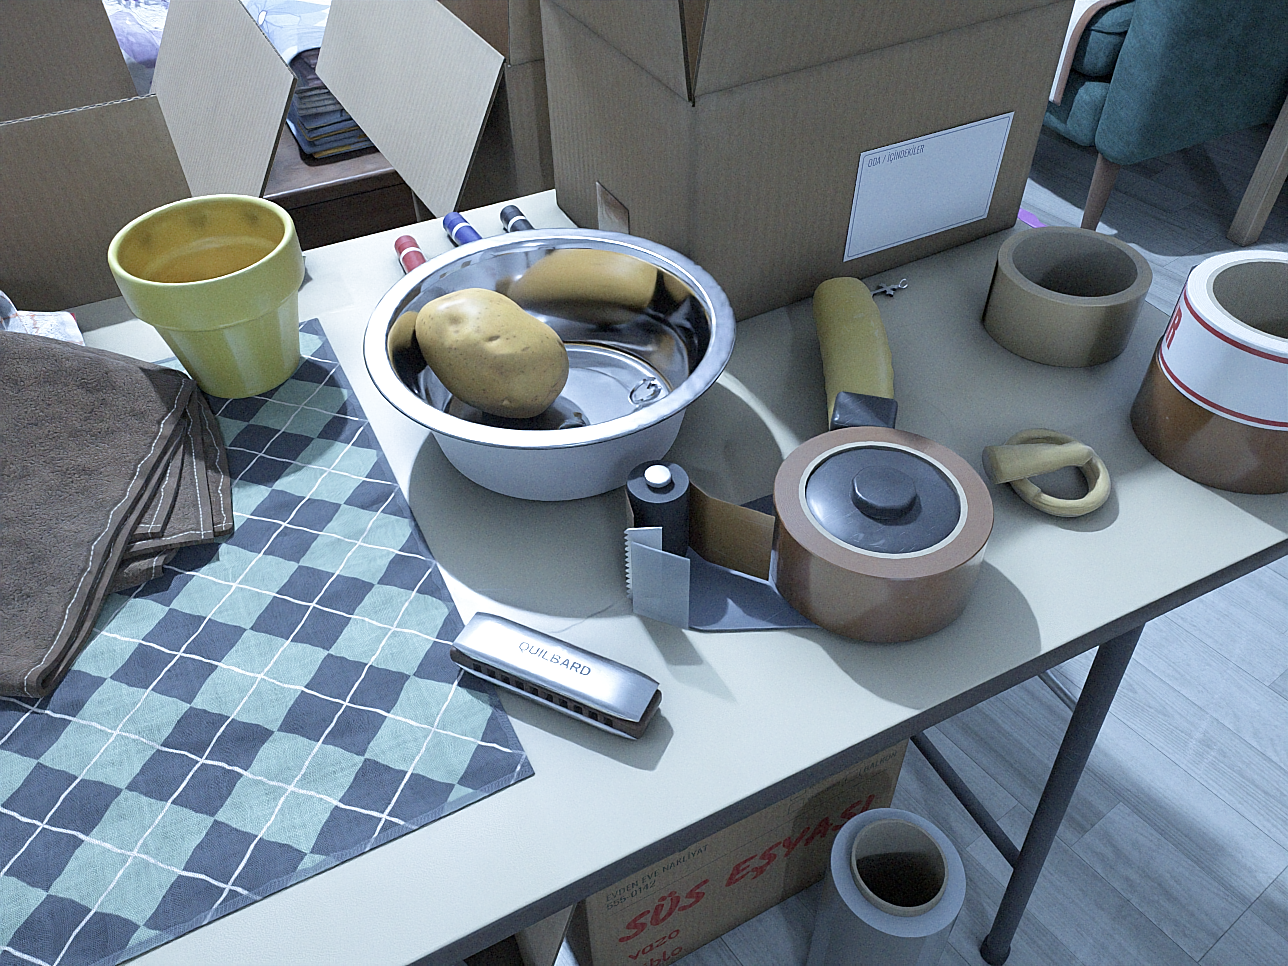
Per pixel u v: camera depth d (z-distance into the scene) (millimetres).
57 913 422
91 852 440
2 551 526
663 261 637
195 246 659
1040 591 537
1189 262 2082
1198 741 1300
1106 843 1205
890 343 693
